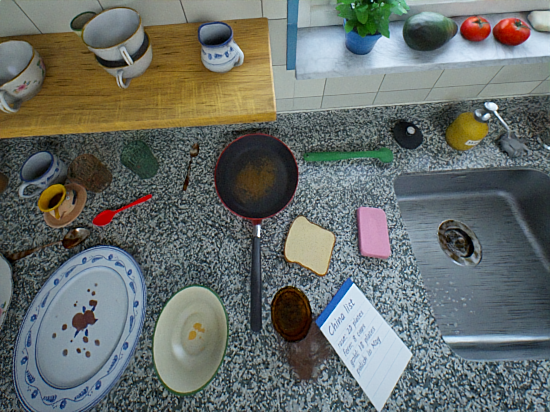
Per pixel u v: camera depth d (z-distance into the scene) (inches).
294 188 30.41
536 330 29.91
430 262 33.81
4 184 33.54
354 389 22.45
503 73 30.72
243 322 25.18
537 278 32.45
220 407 22.31
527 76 31.29
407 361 22.86
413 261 27.14
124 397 22.97
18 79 17.66
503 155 32.76
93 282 27.47
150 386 23.23
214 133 36.76
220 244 28.98
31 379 23.54
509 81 31.88
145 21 23.52
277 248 28.46
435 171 32.43
